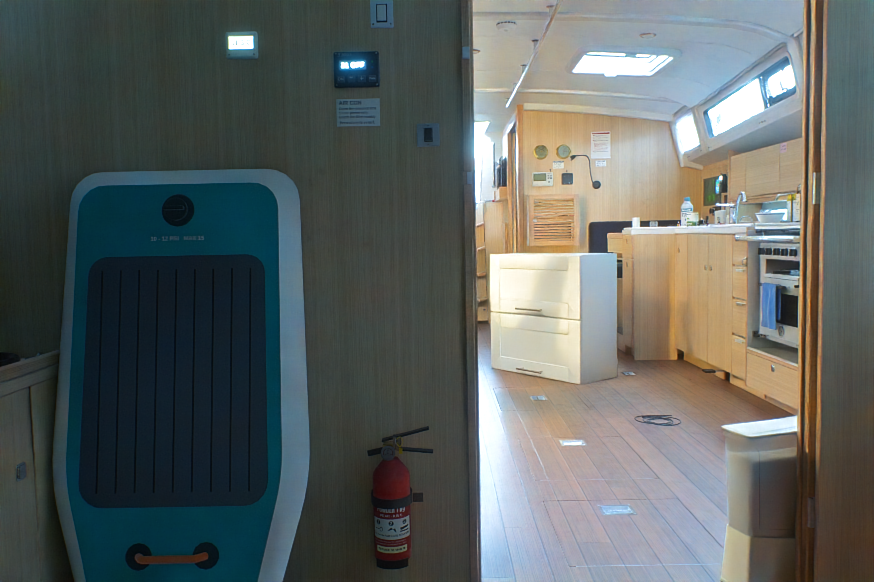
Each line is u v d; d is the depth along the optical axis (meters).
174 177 1.579
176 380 1.528
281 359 1.535
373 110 1.657
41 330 1.698
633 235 4.962
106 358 1.534
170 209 1.540
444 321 1.691
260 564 1.494
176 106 1.660
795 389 3.221
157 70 1.654
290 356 1.541
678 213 6.160
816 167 1.651
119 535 1.502
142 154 1.668
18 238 1.683
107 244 1.563
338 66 1.638
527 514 2.290
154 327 1.540
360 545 1.729
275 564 1.504
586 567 1.919
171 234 1.563
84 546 1.501
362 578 1.735
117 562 1.497
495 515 2.287
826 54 1.600
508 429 3.297
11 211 1.679
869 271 1.618
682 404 3.708
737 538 1.779
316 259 1.682
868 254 1.616
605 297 4.352
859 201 1.611
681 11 3.585
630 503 2.366
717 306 4.231
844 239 1.621
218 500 1.503
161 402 1.524
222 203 1.569
